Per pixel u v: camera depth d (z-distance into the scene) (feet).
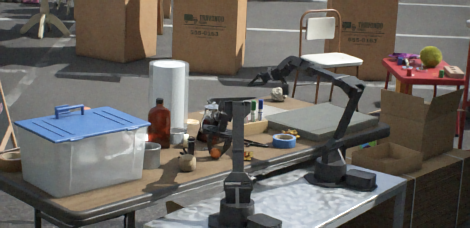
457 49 33.592
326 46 28.652
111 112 11.457
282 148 12.730
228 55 27.691
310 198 11.664
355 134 13.566
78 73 27.206
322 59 23.570
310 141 13.118
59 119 11.050
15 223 15.916
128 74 27.363
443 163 15.975
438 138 16.294
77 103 23.876
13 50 30.004
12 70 27.185
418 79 21.836
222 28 27.528
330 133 13.272
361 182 12.022
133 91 25.375
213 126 12.118
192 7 27.520
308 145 12.924
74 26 34.761
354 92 11.772
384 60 23.717
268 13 39.890
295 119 13.811
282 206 11.346
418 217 15.538
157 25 30.334
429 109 15.703
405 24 38.609
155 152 11.607
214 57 27.782
